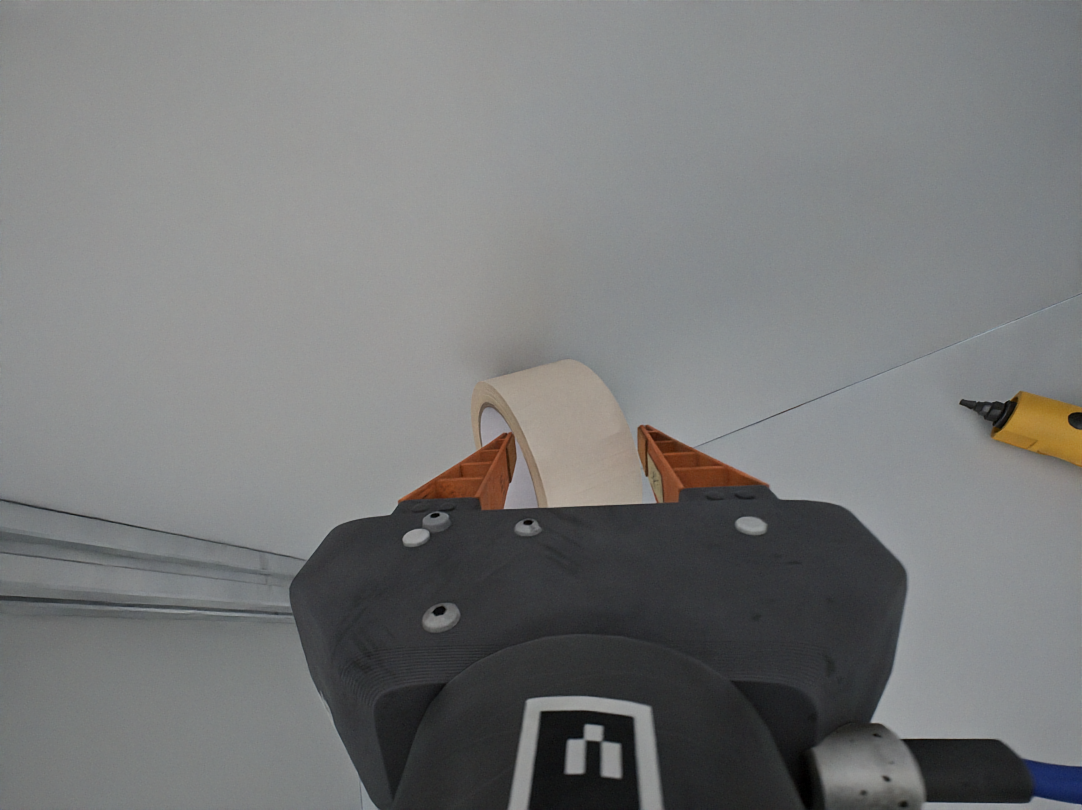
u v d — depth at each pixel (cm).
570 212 17.7
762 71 15.3
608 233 19.1
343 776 38.9
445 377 24.0
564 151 15.6
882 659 7.9
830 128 17.9
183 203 13.6
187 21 10.5
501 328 22.1
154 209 13.5
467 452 31.6
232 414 21.8
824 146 18.5
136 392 19.0
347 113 12.9
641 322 24.9
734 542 8.7
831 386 40.6
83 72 10.7
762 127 17.0
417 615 7.5
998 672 31.1
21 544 22.8
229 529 31.1
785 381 36.8
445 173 15.1
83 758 24.2
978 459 36.4
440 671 6.5
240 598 31.9
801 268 24.9
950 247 27.4
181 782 27.8
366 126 13.3
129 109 11.5
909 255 26.8
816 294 27.5
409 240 16.8
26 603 23.4
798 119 17.2
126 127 11.8
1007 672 31.0
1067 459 33.2
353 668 6.9
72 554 24.6
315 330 19.0
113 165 12.4
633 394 31.4
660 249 20.7
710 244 21.4
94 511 25.1
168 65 11.0
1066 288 37.3
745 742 5.1
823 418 41.1
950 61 17.0
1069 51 18.1
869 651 7.0
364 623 7.5
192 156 12.7
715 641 6.5
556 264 19.7
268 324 18.1
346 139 13.4
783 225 21.7
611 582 7.9
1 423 18.4
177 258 14.9
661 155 16.8
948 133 19.8
